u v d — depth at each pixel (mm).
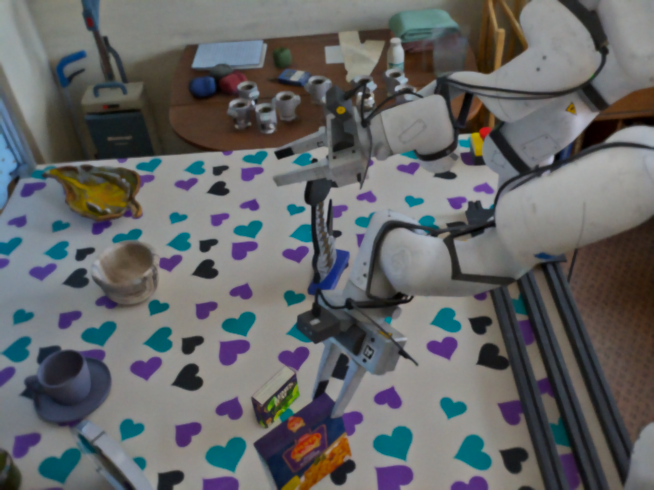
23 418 1185
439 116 1027
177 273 1436
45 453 1130
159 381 1227
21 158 1722
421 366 1218
